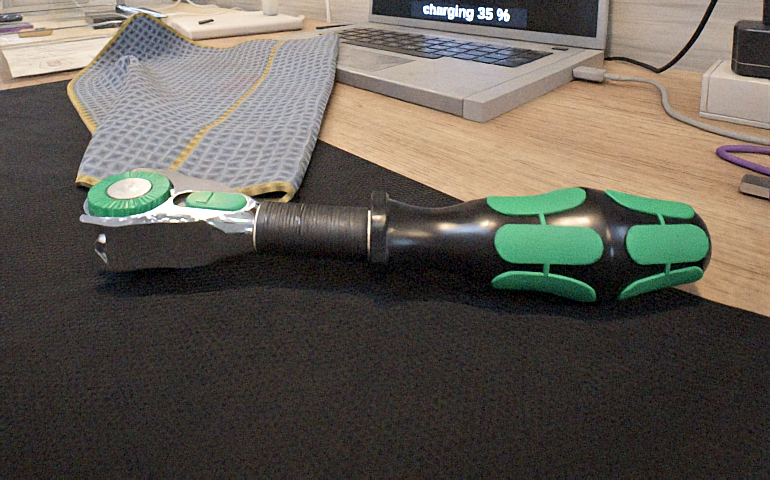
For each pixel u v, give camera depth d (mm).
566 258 124
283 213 149
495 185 214
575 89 356
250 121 300
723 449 76
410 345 123
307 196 212
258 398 108
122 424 100
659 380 101
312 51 447
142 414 103
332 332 130
